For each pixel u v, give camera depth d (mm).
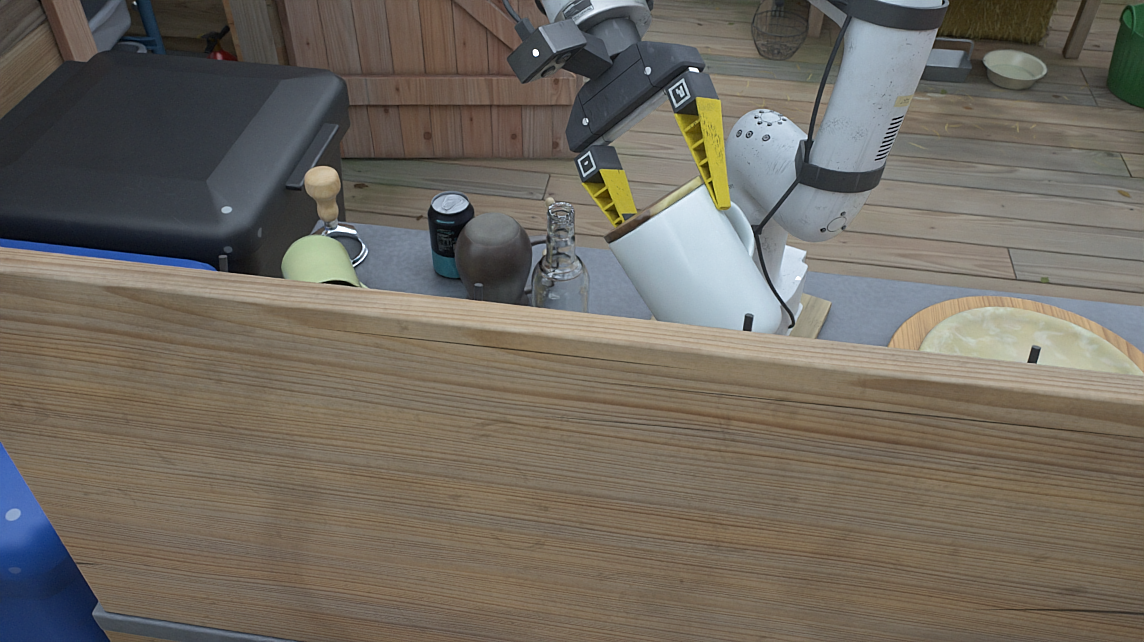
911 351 544
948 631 693
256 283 579
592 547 690
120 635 903
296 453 667
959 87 3405
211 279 581
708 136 694
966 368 534
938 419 549
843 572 664
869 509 613
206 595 828
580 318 560
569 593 736
